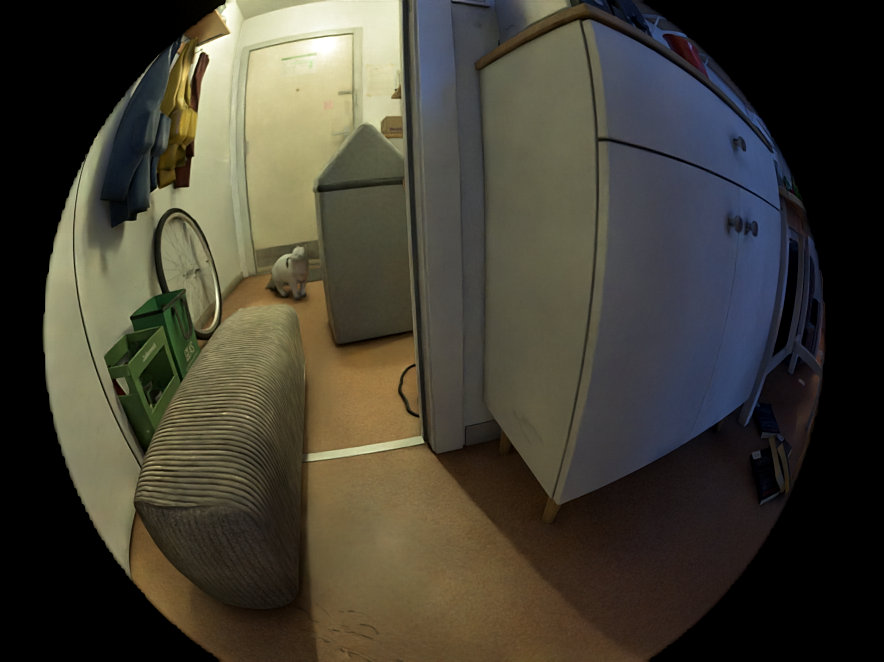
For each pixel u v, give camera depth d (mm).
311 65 2121
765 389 886
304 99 2240
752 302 507
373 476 776
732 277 450
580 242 394
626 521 587
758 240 451
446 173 601
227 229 2271
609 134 302
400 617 449
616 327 400
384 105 2434
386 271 1355
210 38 1002
